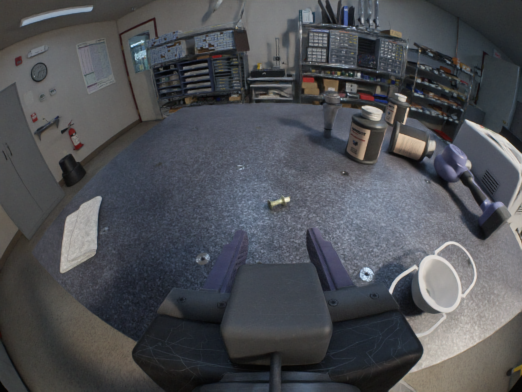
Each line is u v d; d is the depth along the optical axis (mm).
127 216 321
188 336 56
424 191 325
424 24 1532
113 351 634
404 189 335
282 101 3094
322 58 2050
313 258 147
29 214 1209
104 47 2221
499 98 1221
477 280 149
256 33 2386
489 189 289
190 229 295
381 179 365
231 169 420
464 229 230
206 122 676
